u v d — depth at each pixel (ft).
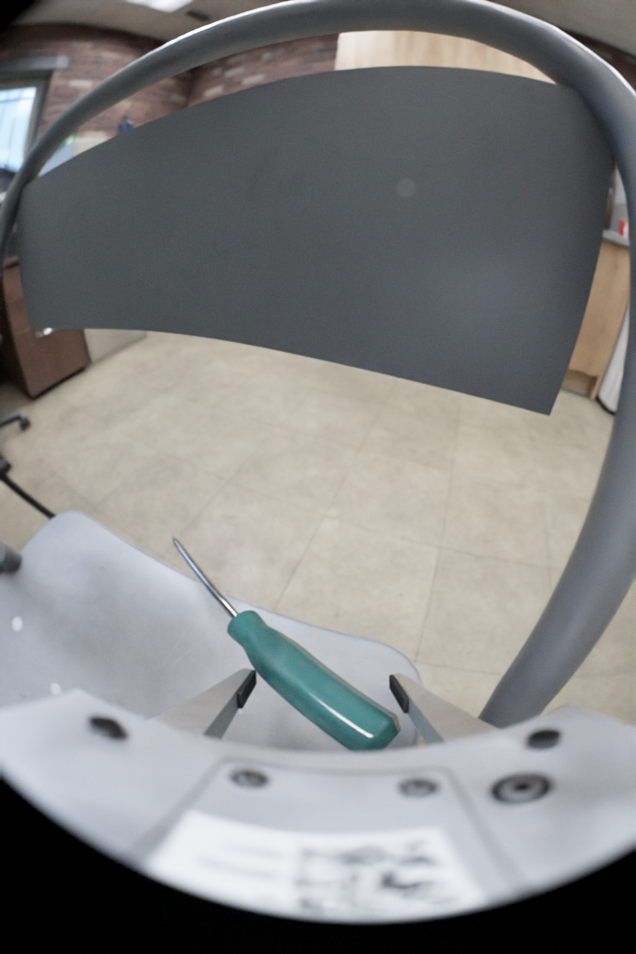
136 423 3.423
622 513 0.189
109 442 3.045
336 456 3.349
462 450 3.602
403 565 2.289
